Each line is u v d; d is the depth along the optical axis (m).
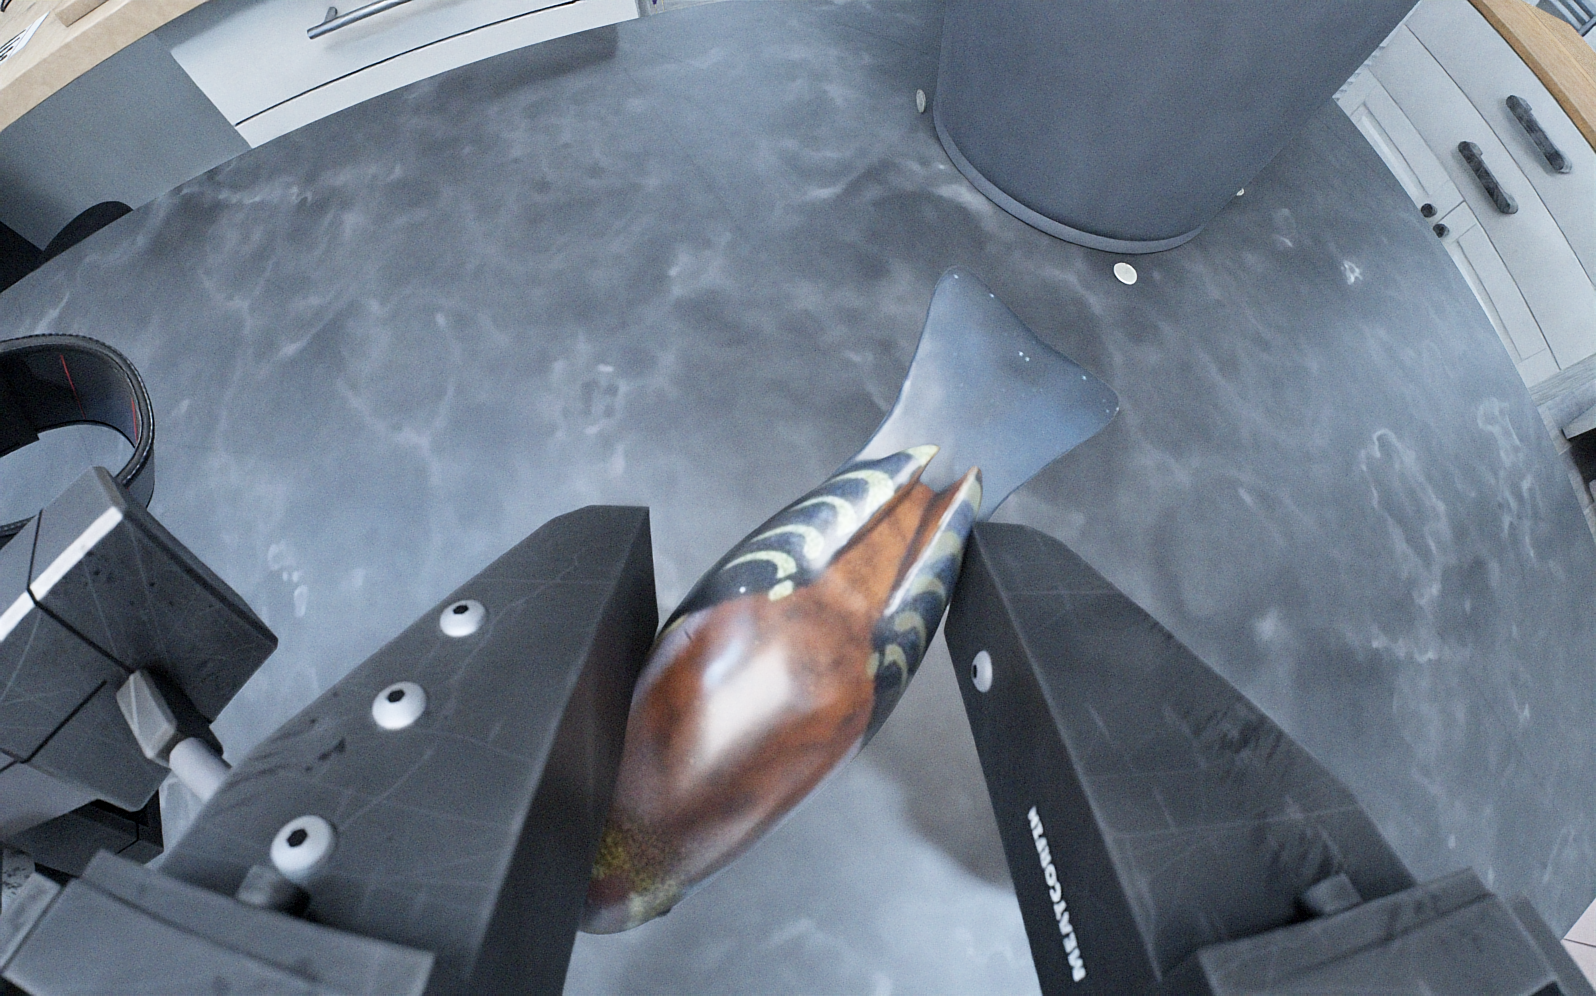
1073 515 0.330
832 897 0.263
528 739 0.054
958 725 0.292
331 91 0.528
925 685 0.298
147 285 0.371
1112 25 0.239
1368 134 0.973
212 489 0.316
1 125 0.306
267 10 0.414
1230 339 0.374
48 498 0.306
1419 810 0.271
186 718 0.064
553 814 0.053
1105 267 0.388
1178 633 0.309
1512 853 0.255
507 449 0.332
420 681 0.059
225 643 0.079
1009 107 0.325
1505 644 0.305
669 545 0.318
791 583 0.089
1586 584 0.321
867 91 0.438
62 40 0.293
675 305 0.366
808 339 0.360
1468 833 0.263
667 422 0.340
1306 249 0.409
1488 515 0.338
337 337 0.355
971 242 0.389
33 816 0.052
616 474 0.330
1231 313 0.382
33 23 0.318
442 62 0.559
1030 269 0.384
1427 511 0.338
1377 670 0.301
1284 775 0.053
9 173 0.680
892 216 0.394
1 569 0.050
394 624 0.297
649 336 0.358
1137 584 0.318
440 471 0.327
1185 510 0.333
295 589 0.299
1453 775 0.277
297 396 0.340
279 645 0.288
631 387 0.347
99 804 0.091
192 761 0.058
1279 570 0.322
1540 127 0.600
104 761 0.059
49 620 0.051
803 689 0.083
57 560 0.052
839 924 0.258
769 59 0.449
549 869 0.051
